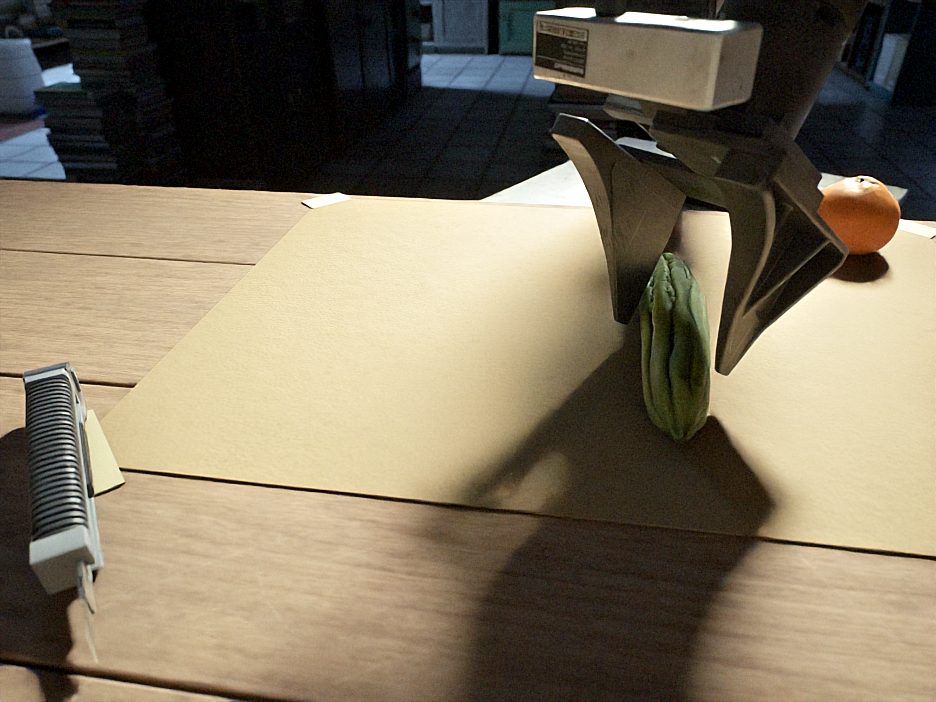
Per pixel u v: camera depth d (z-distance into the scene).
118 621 0.239
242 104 2.510
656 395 0.307
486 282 0.457
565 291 0.445
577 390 0.351
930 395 0.344
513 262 0.483
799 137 3.717
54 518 0.244
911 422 0.326
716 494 0.287
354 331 0.404
